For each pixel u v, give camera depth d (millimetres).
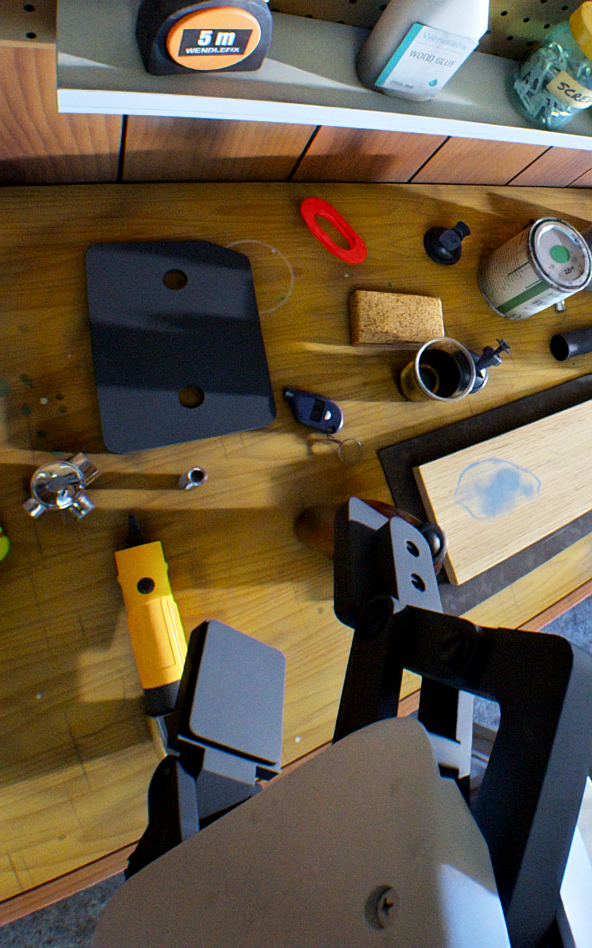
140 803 348
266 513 502
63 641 363
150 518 438
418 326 654
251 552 481
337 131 581
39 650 349
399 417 628
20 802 298
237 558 472
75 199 481
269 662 152
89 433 430
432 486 599
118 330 464
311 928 57
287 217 624
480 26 357
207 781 111
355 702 96
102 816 328
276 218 615
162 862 80
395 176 729
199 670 130
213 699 127
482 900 60
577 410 775
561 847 72
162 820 97
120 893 79
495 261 747
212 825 82
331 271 637
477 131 444
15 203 444
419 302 666
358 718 92
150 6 261
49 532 385
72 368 437
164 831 94
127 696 376
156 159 507
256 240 591
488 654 98
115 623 391
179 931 64
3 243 428
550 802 73
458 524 602
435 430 647
